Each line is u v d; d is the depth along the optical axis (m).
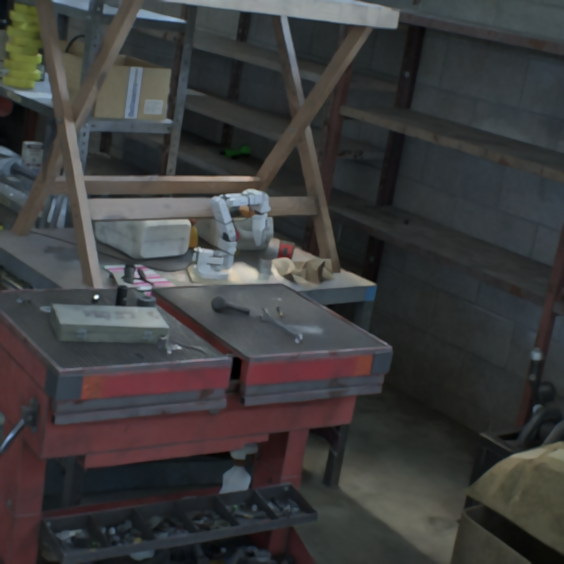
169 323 2.742
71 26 6.931
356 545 3.525
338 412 2.859
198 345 2.617
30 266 3.290
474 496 3.334
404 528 3.685
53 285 3.188
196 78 5.946
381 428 4.462
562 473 3.123
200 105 5.291
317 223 3.807
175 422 2.592
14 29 4.136
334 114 4.520
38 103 3.933
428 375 4.770
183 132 5.948
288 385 2.681
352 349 2.753
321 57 5.189
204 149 5.558
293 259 3.840
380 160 4.925
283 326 2.782
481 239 4.509
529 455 3.296
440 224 4.639
